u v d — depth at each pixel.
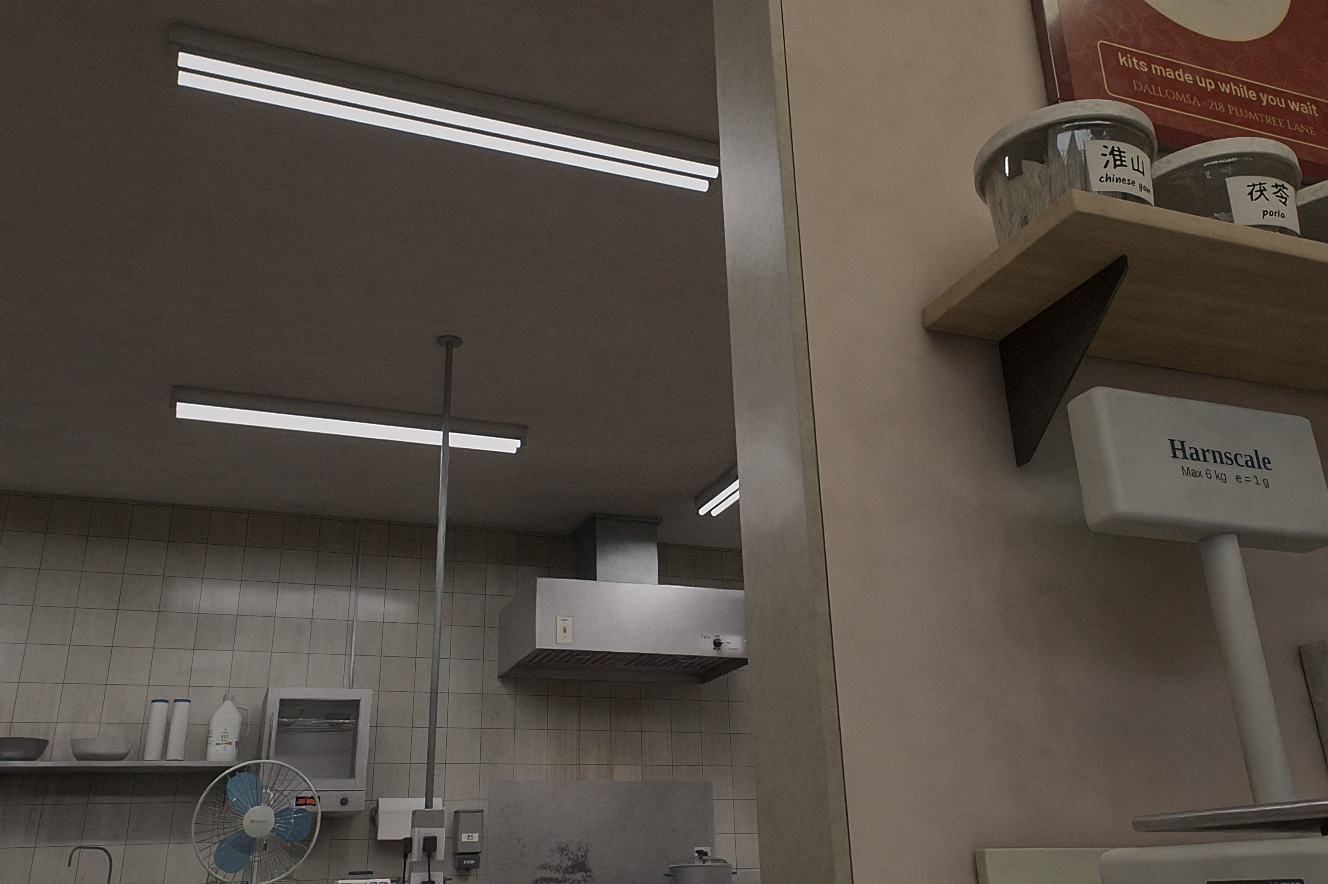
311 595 5.167
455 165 2.847
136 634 4.857
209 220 3.043
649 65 2.531
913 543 0.948
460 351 3.794
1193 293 0.985
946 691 0.910
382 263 3.266
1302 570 1.099
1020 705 0.931
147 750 4.602
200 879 4.636
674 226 3.133
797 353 0.971
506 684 5.346
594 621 4.908
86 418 4.206
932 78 1.151
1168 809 0.948
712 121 2.718
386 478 4.882
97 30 2.393
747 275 1.078
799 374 0.964
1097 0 1.281
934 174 1.106
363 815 4.931
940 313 1.008
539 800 5.214
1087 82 1.226
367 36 2.425
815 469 0.937
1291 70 1.368
